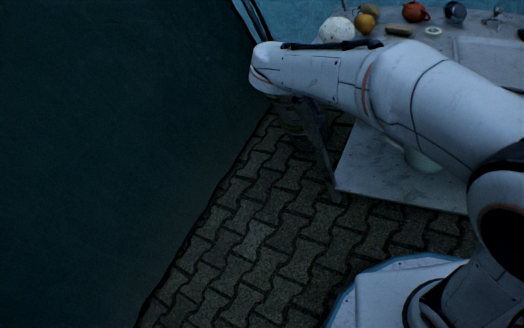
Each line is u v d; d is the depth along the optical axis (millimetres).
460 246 1019
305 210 1429
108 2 888
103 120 1020
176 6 1160
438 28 721
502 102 118
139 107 1160
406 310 501
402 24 827
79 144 966
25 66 722
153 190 1288
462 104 132
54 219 916
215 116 1545
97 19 886
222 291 1299
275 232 1414
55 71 813
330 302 1095
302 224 1386
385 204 1286
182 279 1416
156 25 1101
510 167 99
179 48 1254
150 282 1352
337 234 1285
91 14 859
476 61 604
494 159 109
